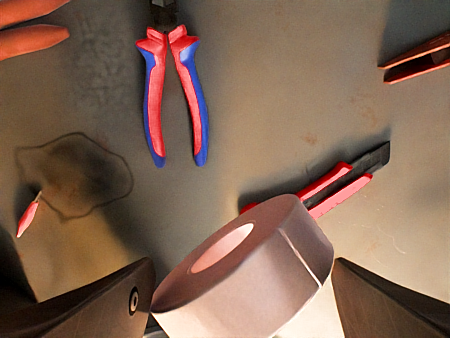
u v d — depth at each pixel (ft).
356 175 1.193
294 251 0.402
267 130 1.182
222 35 1.111
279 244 0.395
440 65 0.976
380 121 1.168
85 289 0.309
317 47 1.115
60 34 1.092
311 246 0.418
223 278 0.375
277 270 0.387
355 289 0.370
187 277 0.456
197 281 0.413
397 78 1.079
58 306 0.267
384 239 1.270
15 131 1.198
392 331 0.289
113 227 1.278
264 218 0.469
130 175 1.229
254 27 1.104
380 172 1.210
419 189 1.222
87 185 1.238
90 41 1.123
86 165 1.220
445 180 1.213
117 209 1.260
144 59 1.133
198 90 1.093
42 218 1.274
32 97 1.169
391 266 1.296
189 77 1.077
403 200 1.233
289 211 0.426
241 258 0.383
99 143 1.203
